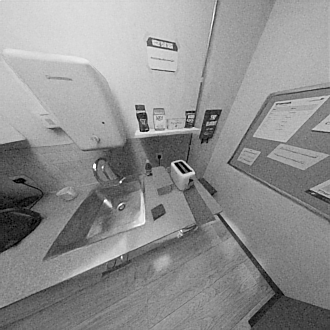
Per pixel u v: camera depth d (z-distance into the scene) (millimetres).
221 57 509
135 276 766
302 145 433
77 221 498
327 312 443
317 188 414
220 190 1057
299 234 502
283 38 436
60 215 512
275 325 495
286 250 570
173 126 559
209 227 1079
